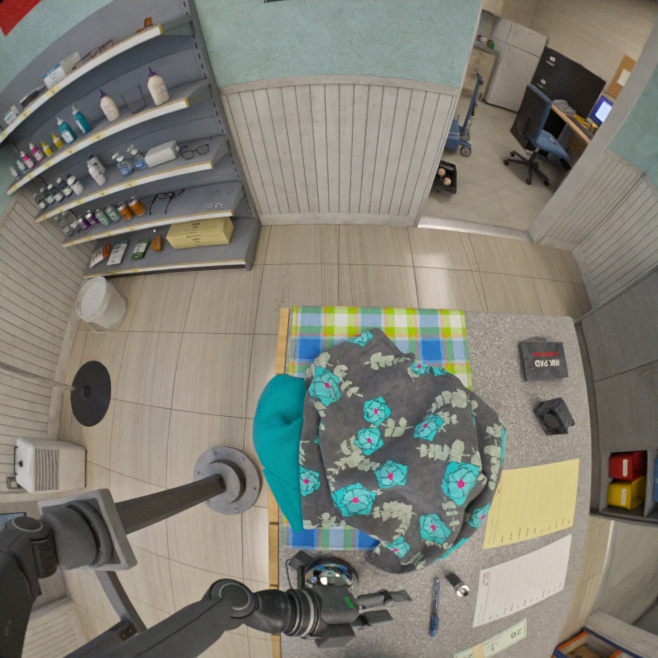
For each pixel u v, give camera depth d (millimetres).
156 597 873
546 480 335
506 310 1483
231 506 1095
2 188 644
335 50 686
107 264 1492
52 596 575
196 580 955
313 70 776
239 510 1088
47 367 1202
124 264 1513
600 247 1331
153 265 1492
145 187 1248
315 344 435
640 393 769
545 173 2062
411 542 293
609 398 994
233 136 1076
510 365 413
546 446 358
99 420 1262
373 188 1425
